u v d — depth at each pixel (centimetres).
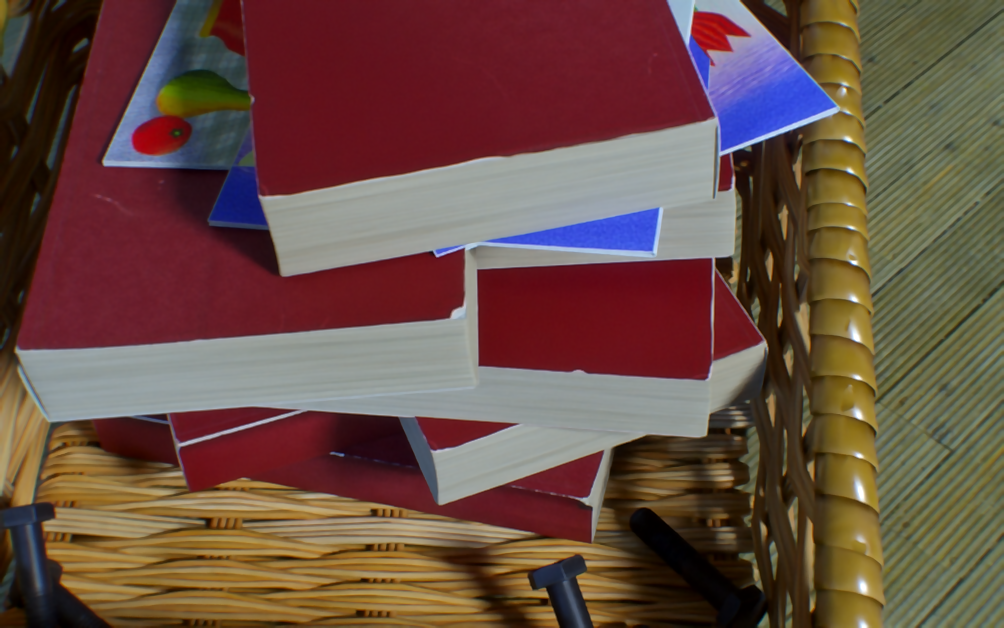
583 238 35.3
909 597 48.3
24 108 52.5
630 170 34.6
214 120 39.3
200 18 42.4
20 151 51.2
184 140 38.8
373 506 50.1
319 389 35.8
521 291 42.4
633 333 41.2
